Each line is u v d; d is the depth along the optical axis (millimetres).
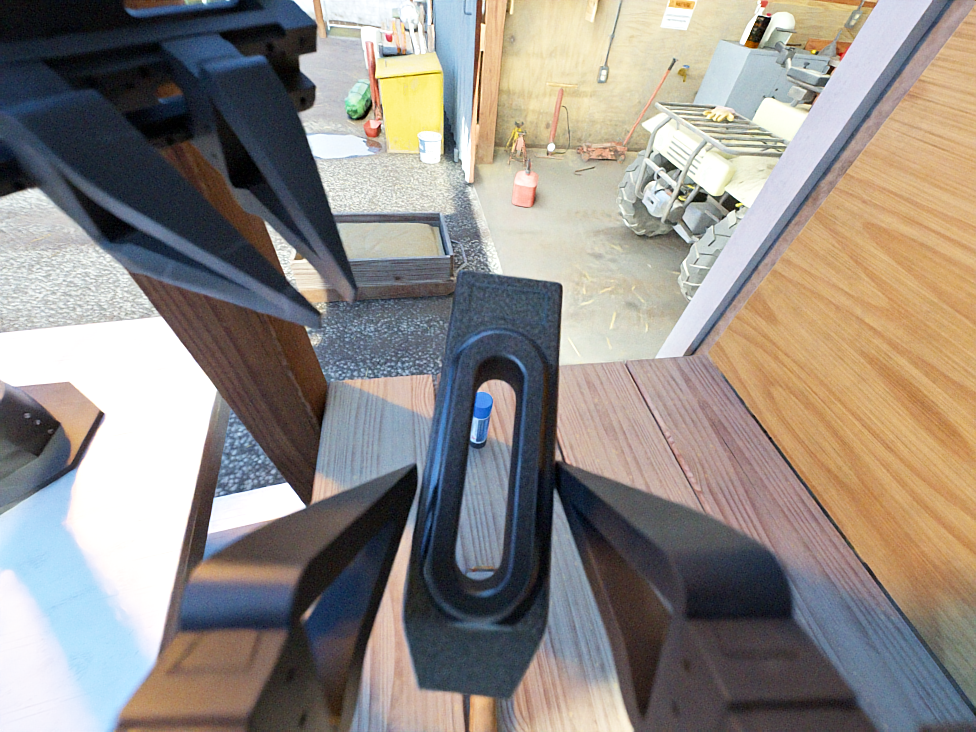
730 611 64
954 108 342
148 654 354
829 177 489
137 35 113
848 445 449
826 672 56
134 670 346
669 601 68
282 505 1096
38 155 95
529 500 123
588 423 542
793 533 460
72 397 516
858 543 446
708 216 2127
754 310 561
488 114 3042
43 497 437
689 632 62
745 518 467
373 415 519
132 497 446
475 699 317
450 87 3610
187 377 566
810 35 3379
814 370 481
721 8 3125
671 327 2041
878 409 416
